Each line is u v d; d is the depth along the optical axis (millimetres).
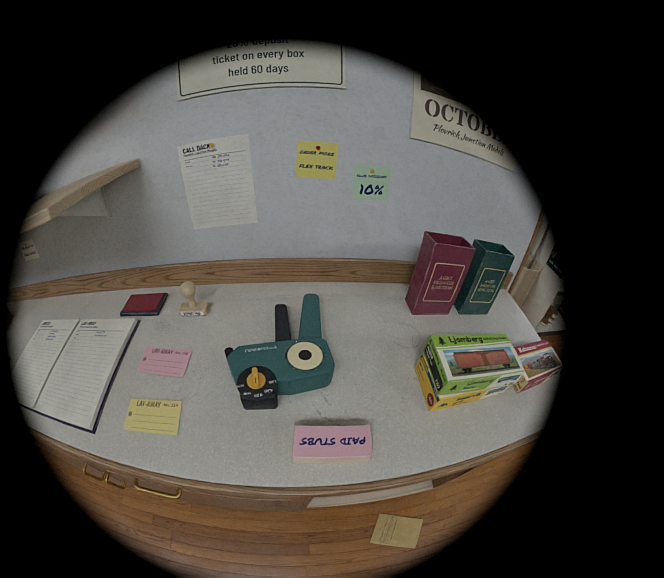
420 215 483
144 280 578
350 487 277
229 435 338
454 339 348
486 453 277
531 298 1459
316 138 388
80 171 382
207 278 578
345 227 517
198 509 910
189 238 534
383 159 407
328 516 895
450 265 415
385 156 402
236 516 899
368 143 387
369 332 473
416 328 476
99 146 353
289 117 360
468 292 461
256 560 742
